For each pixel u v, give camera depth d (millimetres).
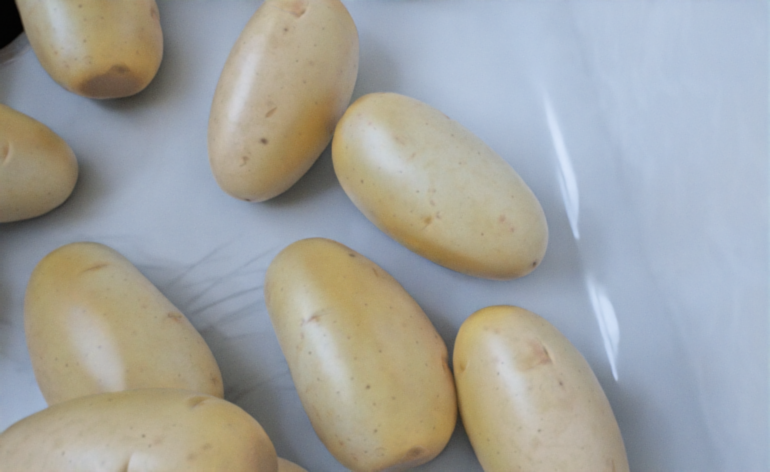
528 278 379
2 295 381
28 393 364
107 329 312
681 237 309
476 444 317
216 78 422
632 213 356
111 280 328
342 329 312
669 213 316
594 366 362
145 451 237
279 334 329
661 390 343
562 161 395
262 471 255
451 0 436
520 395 296
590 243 378
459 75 419
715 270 285
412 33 429
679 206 306
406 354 313
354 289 323
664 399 342
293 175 372
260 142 354
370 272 336
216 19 435
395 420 304
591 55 374
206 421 247
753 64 237
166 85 421
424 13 434
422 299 376
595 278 373
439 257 344
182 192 398
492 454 307
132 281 331
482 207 327
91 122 414
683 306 318
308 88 359
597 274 373
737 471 294
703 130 276
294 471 310
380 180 335
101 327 313
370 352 308
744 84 244
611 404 355
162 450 237
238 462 244
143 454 237
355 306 318
